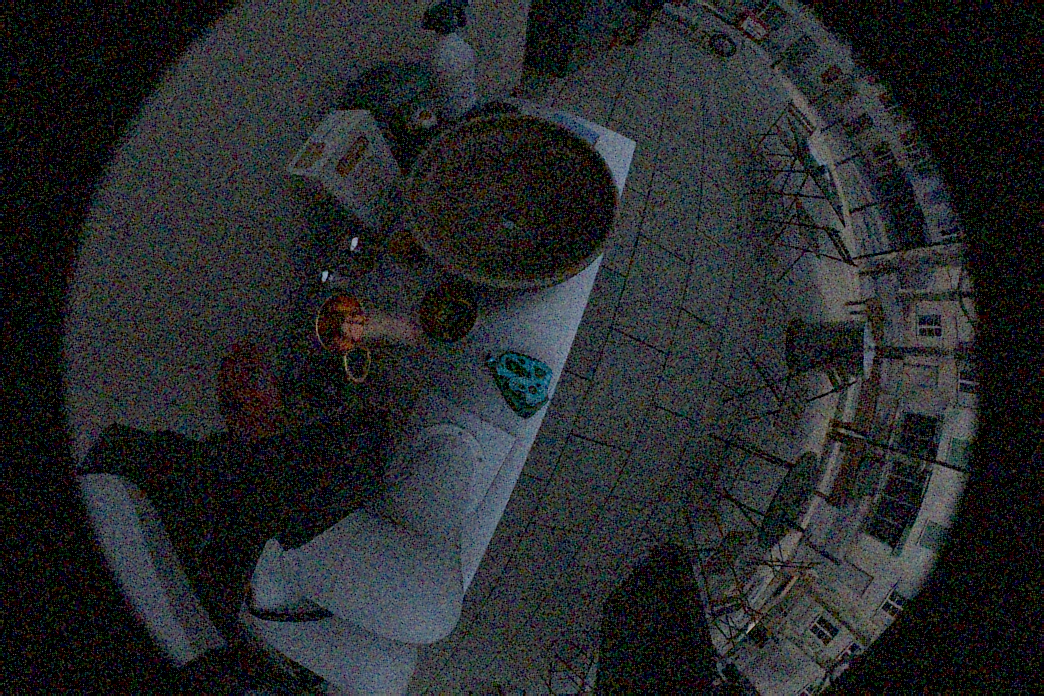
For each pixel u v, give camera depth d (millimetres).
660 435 1419
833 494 1242
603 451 1394
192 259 124
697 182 1352
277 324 333
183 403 149
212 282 170
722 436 1469
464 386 418
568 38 832
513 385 395
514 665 1504
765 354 1472
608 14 661
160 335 100
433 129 382
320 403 386
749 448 1374
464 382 418
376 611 100
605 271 1335
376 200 308
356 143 200
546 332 424
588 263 294
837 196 736
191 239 112
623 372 1375
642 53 1239
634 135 1298
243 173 143
